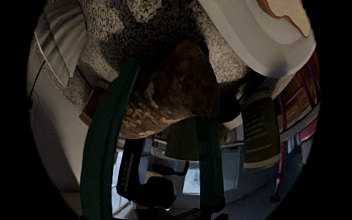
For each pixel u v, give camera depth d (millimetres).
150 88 64
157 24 71
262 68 56
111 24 71
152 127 72
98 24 68
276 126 57
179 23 67
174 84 51
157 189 209
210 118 77
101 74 154
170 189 223
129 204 479
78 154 152
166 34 77
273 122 62
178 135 157
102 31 77
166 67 58
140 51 97
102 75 156
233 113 125
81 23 53
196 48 53
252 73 82
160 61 104
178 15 62
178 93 51
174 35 77
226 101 108
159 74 61
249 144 84
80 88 202
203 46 79
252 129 89
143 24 71
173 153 140
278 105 680
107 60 117
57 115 89
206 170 52
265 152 52
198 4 51
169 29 73
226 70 93
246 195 731
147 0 53
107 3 50
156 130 78
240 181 1102
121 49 98
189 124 166
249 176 1089
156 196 186
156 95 60
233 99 106
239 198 767
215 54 82
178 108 56
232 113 127
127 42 89
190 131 158
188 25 67
